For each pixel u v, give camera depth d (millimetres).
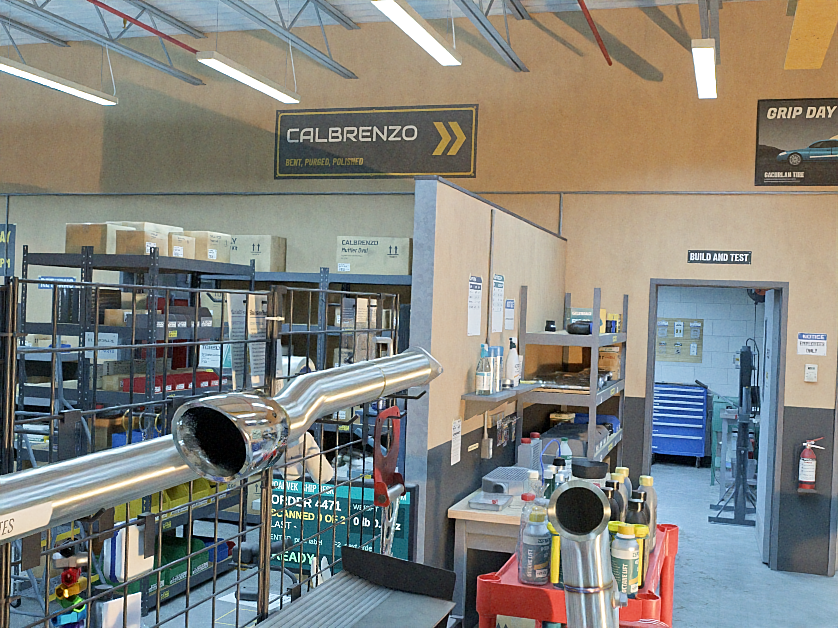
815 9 2026
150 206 8698
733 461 10144
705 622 5822
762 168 7110
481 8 6365
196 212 8555
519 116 7668
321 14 7936
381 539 1970
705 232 7239
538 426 6728
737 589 6558
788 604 6246
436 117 7870
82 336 5672
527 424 6352
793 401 7054
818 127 6992
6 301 1006
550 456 5876
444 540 4556
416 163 7922
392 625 1652
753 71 7130
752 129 7134
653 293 7345
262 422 1118
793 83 7046
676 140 7301
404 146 7948
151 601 5619
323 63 7611
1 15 8146
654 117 7350
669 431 11866
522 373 5925
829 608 6185
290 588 1704
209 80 8512
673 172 7309
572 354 7546
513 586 2421
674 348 12289
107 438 5991
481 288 5033
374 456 1942
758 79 7120
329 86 8163
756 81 7124
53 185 9018
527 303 6196
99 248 5938
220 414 1154
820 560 7000
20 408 5809
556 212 7581
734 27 7170
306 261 8233
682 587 6564
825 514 6989
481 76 7761
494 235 5270
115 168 8810
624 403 7426
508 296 5660
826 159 6976
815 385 7008
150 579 5666
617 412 7442
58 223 9001
